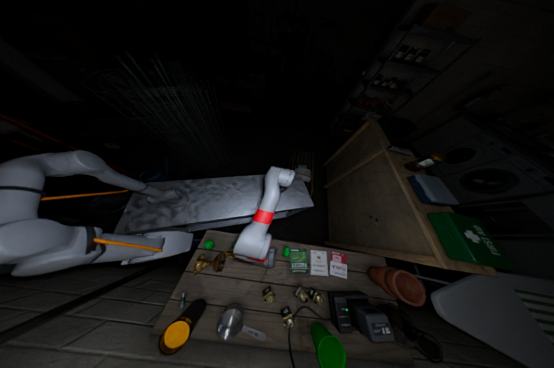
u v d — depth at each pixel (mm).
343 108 2358
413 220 651
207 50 5593
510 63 1553
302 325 452
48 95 1793
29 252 160
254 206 715
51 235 181
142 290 624
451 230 502
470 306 494
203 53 5202
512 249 1382
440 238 523
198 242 935
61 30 1540
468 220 523
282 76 2747
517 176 1501
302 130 2619
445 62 1625
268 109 2981
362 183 1097
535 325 485
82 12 2997
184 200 667
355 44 3654
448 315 468
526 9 1220
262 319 448
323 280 540
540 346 450
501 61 1549
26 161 216
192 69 3473
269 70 2630
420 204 632
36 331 357
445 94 1938
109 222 1182
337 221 1285
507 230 1756
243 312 452
